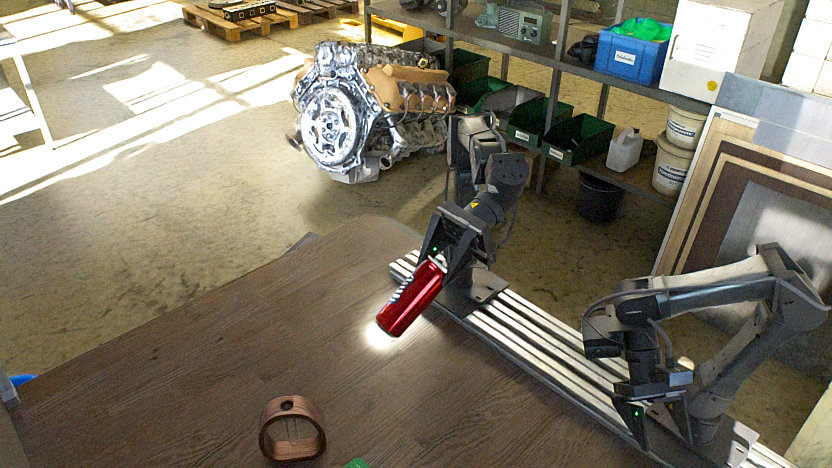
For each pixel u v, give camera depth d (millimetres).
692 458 1067
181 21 6492
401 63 3270
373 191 3398
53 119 4265
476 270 1532
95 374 1290
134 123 4195
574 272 2779
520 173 911
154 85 4830
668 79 2543
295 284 1554
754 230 2253
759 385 2202
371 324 1429
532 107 3398
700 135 2569
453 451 1135
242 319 1441
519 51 3050
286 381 1279
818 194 2061
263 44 5753
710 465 1054
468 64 3767
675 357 2326
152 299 2610
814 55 2034
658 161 2773
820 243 2094
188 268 2797
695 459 1065
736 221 2295
